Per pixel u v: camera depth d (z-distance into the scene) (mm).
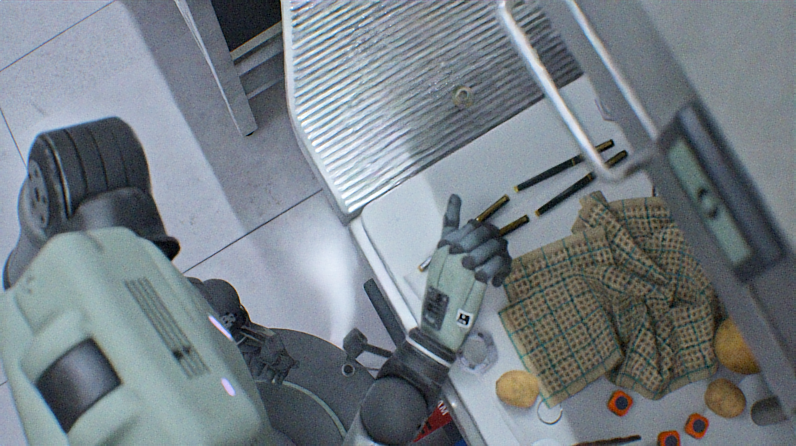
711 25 527
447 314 1205
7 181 2333
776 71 509
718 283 634
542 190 1339
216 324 1046
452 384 1304
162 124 2358
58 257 731
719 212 558
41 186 999
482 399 1290
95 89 2376
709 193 558
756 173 529
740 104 526
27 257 1171
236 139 2349
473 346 1300
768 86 514
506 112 1369
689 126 548
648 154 633
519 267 1317
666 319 1278
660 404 1285
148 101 2369
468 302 1193
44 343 717
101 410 707
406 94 1374
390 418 1197
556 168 1337
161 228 1022
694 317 1264
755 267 549
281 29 2143
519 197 1340
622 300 1273
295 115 1369
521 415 1283
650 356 1259
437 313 1210
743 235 544
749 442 1276
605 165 632
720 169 544
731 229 554
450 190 1342
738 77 524
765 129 520
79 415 711
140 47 2395
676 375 1287
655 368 1256
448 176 1346
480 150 1352
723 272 618
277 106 2364
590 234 1301
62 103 2370
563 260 1318
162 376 719
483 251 1203
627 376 1268
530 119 1360
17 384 916
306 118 1368
